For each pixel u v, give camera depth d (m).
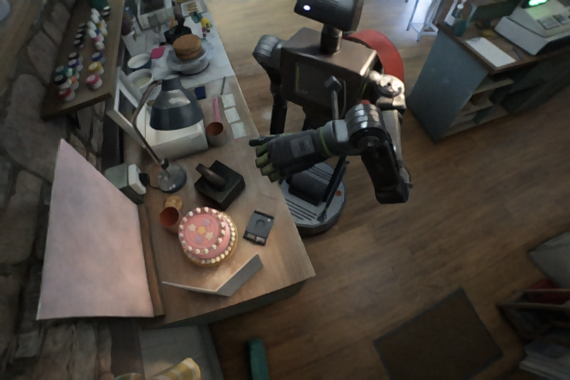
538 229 1.785
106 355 0.649
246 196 0.992
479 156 2.155
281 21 3.240
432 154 2.163
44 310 0.371
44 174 0.648
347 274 1.684
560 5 1.497
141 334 0.783
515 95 2.202
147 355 0.762
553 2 1.508
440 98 1.974
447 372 1.331
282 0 3.589
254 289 0.824
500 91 1.879
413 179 2.039
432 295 1.581
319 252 1.764
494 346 1.390
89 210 0.599
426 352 1.394
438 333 1.445
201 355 1.230
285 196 1.703
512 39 1.560
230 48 2.926
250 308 1.274
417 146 2.205
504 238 1.757
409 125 2.325
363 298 1.600
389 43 1.795
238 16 3.337
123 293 0.623
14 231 0.503
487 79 1.739
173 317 0.770
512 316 1.417
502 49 1.522
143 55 1.376
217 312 0.888
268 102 2.458
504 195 1.948
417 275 1.658
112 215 0.717
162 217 0.892
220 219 0.811
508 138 2.270
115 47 0.836
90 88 0.720
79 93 0.710
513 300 1.449
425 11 3.573
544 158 2.145
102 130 1.113
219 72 1.354
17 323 0.458
